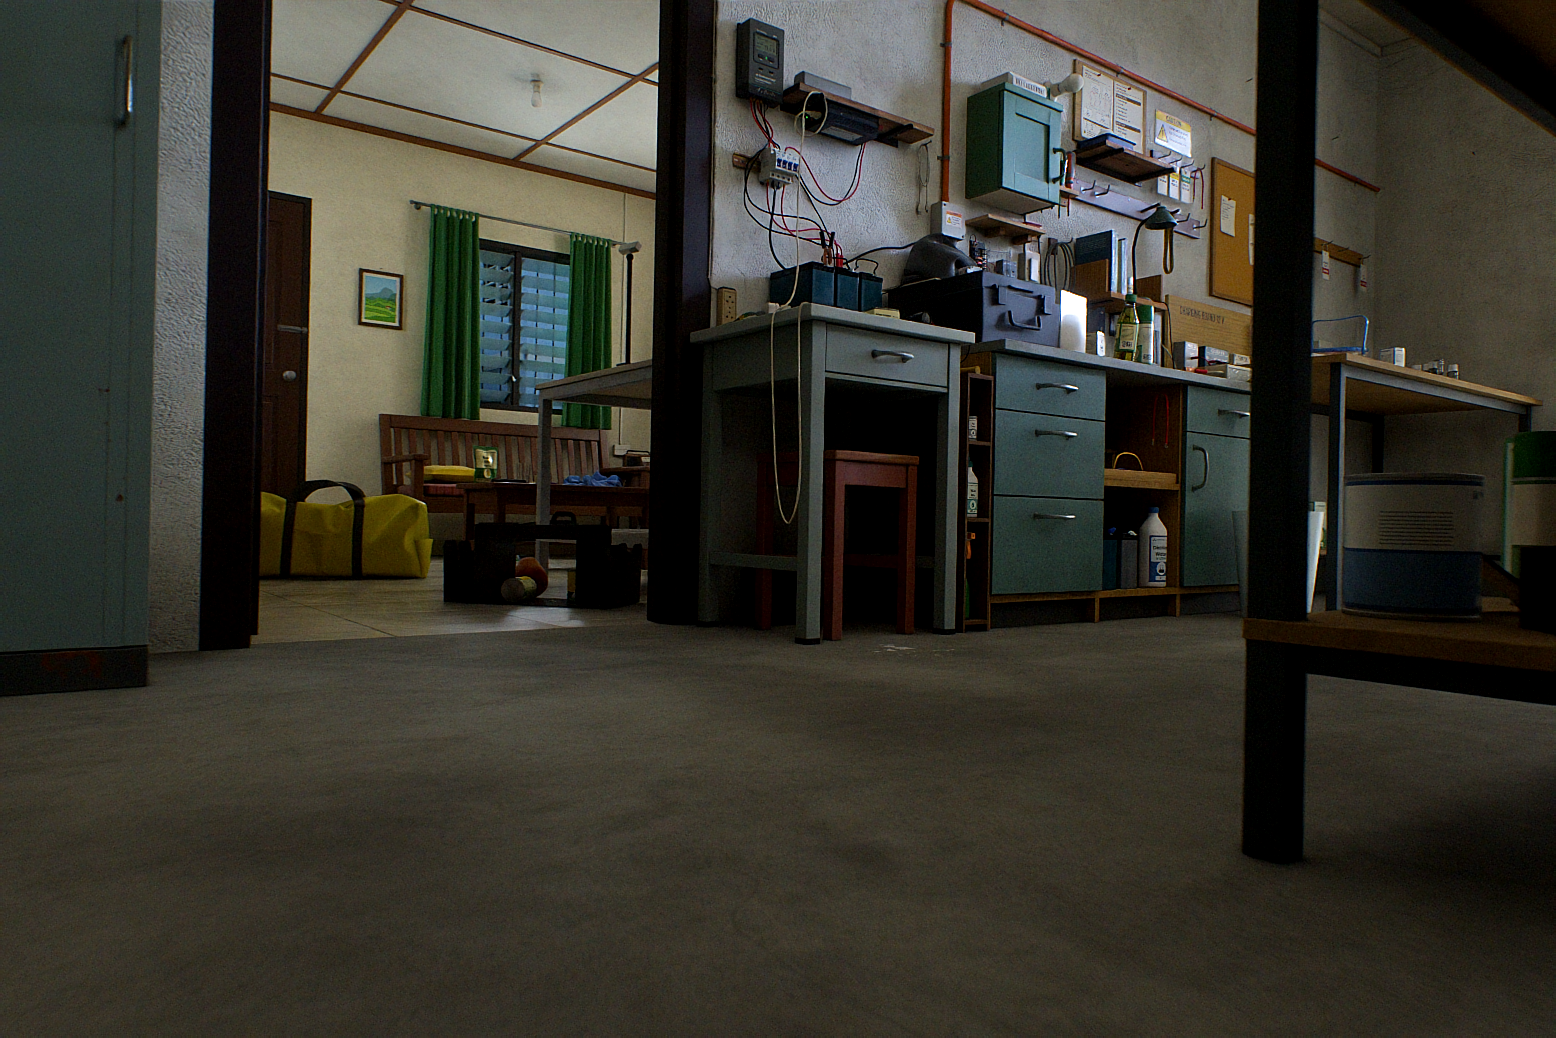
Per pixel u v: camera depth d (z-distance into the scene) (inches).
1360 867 33.63
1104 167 145.17
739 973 24.87
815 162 113.97
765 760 46.77
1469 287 183.48
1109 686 70.27
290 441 236.27
